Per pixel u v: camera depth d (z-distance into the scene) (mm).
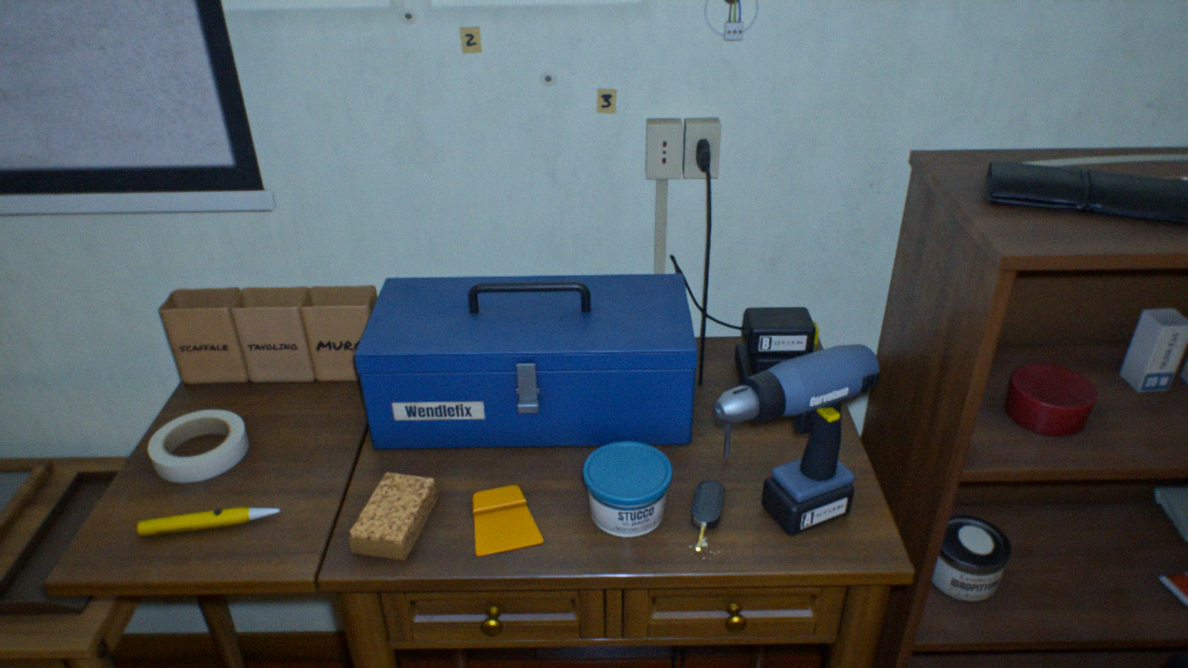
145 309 1311
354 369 1217
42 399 1398
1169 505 1448
